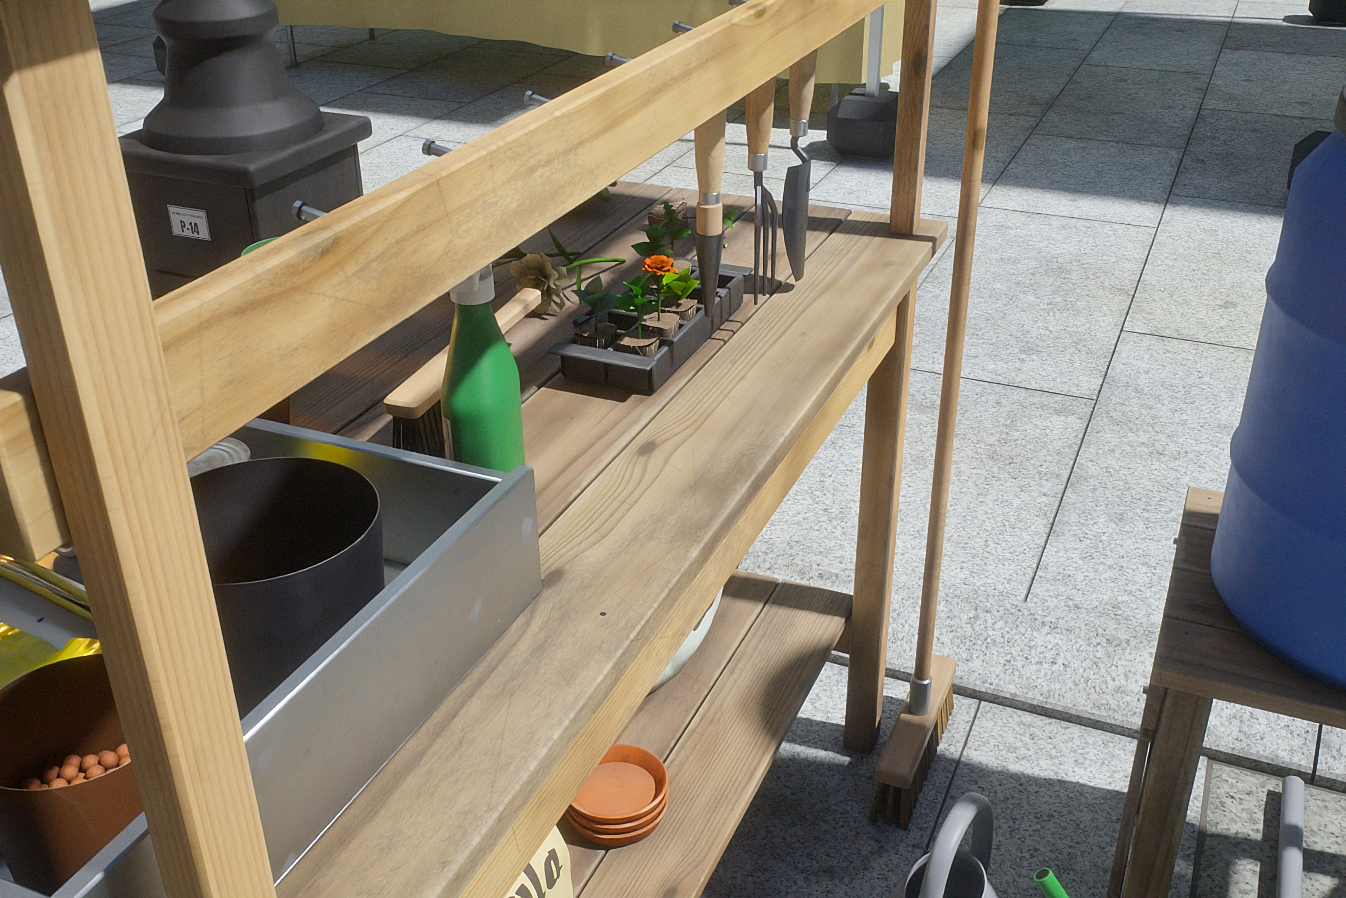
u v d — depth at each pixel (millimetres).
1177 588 1605
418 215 737
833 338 1449
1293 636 1430
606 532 1112
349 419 1296
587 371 1349
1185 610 1566
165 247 2061
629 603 1024
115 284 506
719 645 1959
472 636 947
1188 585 1610
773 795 2055
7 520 527
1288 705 1428
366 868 792
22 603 1029
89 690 818
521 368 1392
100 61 480
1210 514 1750
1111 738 2161
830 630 1988
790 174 1479
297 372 665
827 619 2012
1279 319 1378
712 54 1081
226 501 979
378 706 848
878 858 1941
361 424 1286
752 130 1348
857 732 2116
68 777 807
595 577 1055
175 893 637
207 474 963
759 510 1358
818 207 1829
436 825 822
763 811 2026
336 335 689
